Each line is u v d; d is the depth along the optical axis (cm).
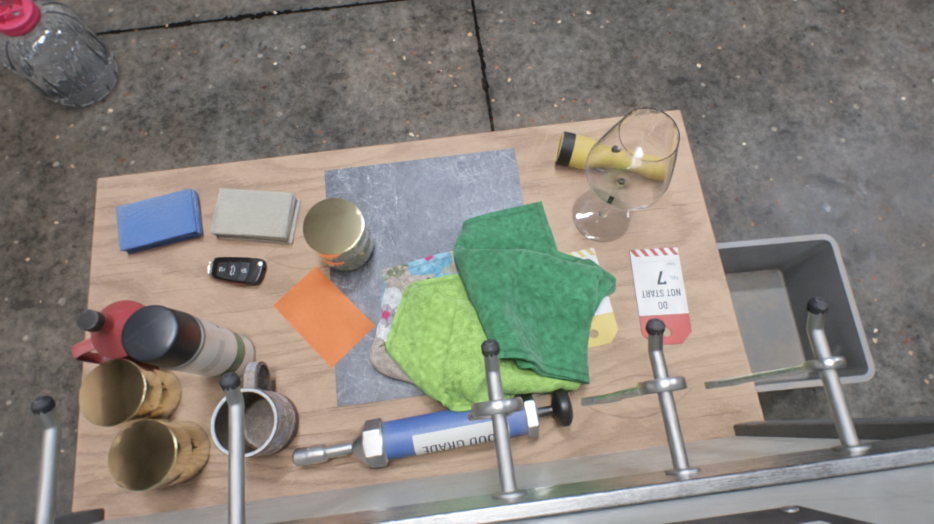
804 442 51.2
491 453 70.6
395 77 190.0
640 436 71.0
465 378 65.7
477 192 81.1
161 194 81.7
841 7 196.5
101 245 79.4
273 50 193.8
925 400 156.7
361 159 83.0
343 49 193.6
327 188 81.6
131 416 64.3
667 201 80.4
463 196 81.0
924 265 168.3
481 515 29.9
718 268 77.4
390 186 81.6
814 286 153.4
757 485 30.2
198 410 72.5
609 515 28.2
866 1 197.2
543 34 194.5
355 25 196.5
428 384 67.5
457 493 47.1
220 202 78.6
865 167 178.1
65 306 167.6
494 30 195.2
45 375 161.6
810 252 153.3
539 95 187.3
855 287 166.6
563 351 70.2
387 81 189.6
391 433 66.7
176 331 55.5
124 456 62.9
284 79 190.3
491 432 66.9
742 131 182.4
